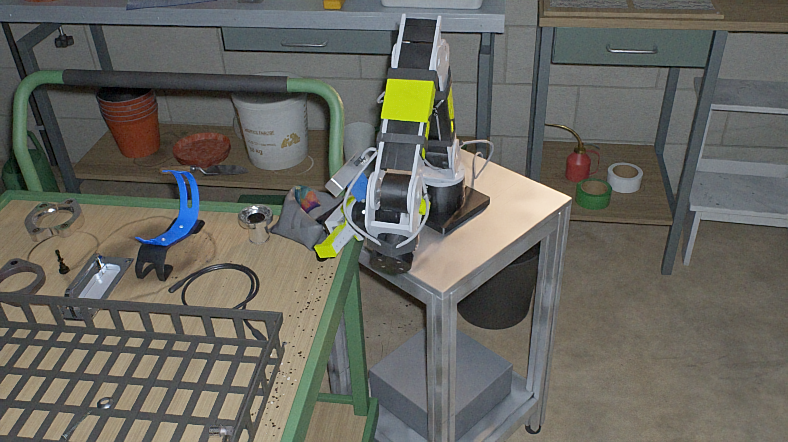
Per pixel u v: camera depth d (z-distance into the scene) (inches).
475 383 68.28
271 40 83.44
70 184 101.04
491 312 85.56
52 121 95.65
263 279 47.66
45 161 105.95
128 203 54.84
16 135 54.23
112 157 104.63
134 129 101.05
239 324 41.92
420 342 72.75
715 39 76.28
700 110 80.98
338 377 68.83
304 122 99.13
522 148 108.43
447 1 79.12
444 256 54.07
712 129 102.33
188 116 113.78
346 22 81.05
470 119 106.94
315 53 104.53
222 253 50.01
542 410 73.84
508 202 59.32
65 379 41.32
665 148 105.04
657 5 77.00
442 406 57.69
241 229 52.14
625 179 93.87
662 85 99.73
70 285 45.10
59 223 53.53
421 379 68.90
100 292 47.00
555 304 65.64
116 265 48.49
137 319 45.05
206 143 105.39
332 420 63.00
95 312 44.80
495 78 102.70
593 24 76.46
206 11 82.74
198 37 105.78
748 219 90.10
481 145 88.11
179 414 39.03
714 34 76.38
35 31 91.90
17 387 40.76
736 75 97.44
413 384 68.45
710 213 90.76
